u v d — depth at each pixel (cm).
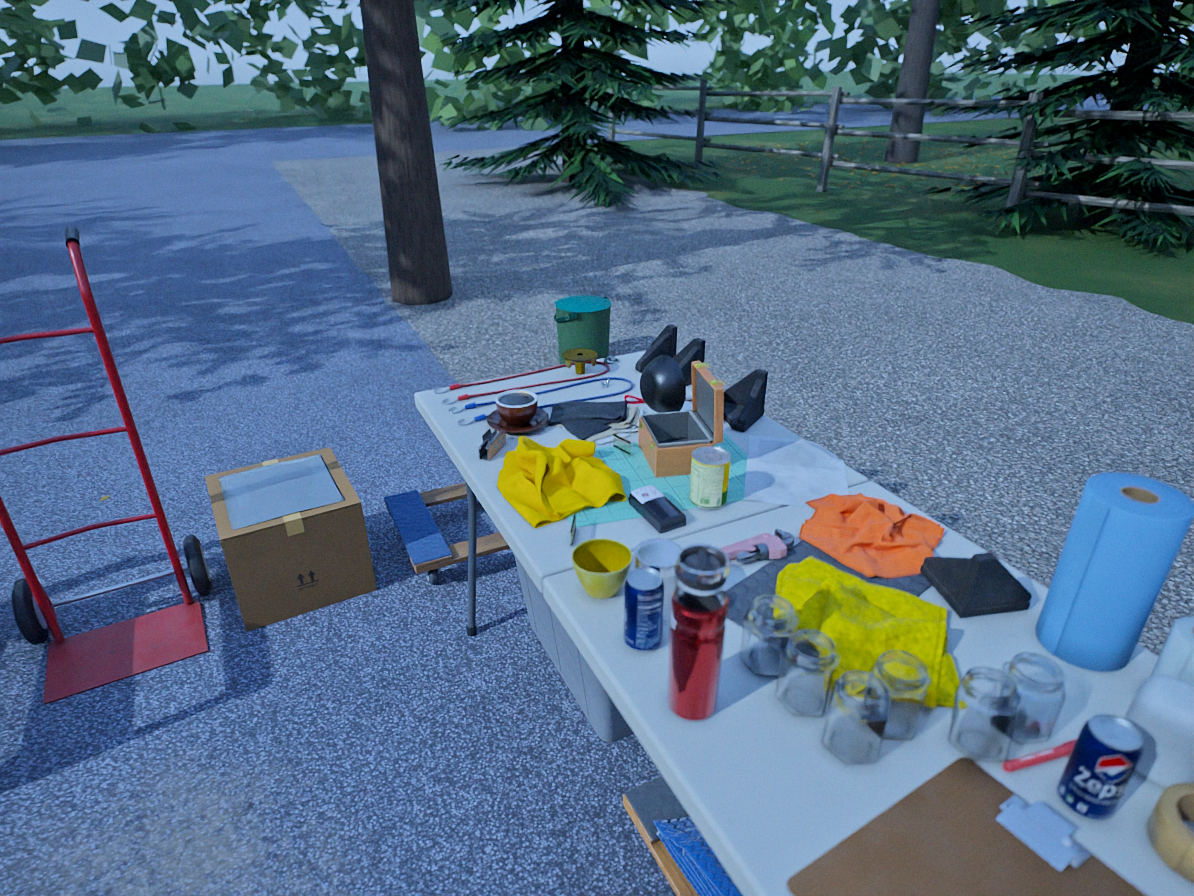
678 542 138.7
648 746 101.0
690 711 100.4
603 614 121.1
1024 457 320.9
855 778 93.4
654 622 110.5
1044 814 86.8
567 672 200.3
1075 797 87.6
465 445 173.9
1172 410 361.3
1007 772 94.0
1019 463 316.3
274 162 1239.7
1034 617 119.6
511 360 427.7
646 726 101.0
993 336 456.9
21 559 207.0
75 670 212.4
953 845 85.0
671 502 145.5
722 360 425.0
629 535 140.9
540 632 216.8
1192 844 80.1
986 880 81.4
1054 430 343.4
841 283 564.1
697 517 146.1
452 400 196.6
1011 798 90.2
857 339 454.1
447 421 185.4
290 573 226.2
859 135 883.8
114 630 226.9
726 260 629.5
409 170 486.5
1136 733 84.4
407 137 478.2
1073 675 108.4
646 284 566.1
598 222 776.0
